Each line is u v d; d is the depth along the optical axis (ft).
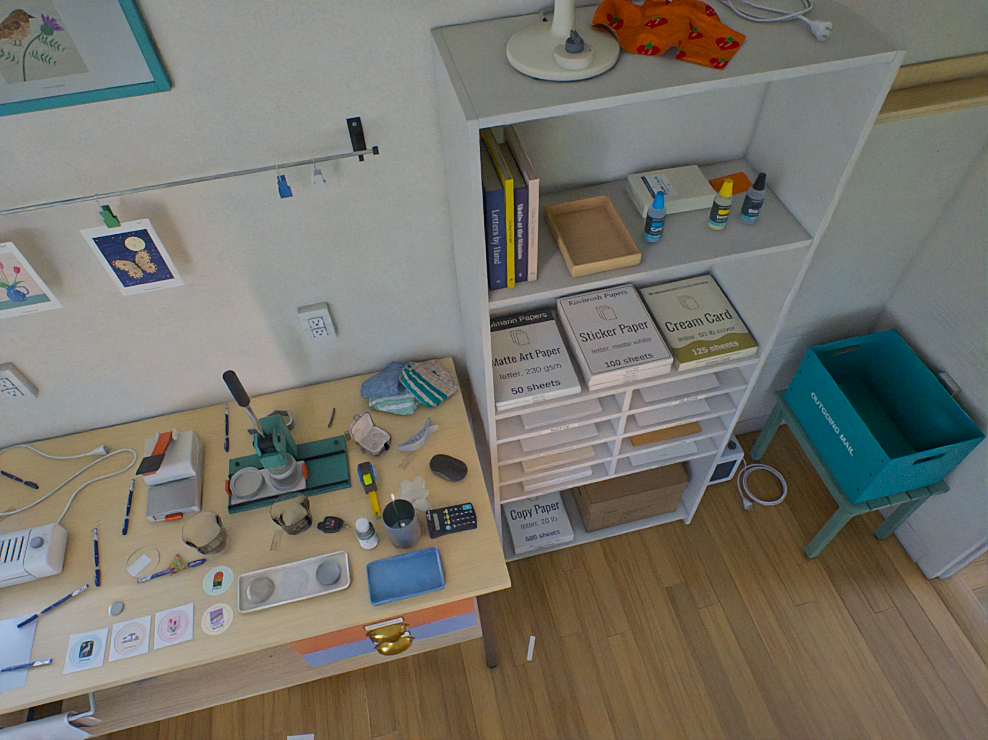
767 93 4.723
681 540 8.026
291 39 3.769
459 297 5.587
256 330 5.428
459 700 6.994
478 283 4.114
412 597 4.801
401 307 5.621
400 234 5.023
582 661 7.196
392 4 3.753
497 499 6.424
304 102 4.067
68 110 3.775
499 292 4.332
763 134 4.873
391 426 5.750
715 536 8.043
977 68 5.055
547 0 3.941
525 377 5.407
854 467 6.604
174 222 4.488
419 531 5.036
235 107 3.989
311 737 6.820
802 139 4.449
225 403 5.971
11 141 3.831
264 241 4.779
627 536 8.083
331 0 3.662
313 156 4.358
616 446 6.198
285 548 5.073
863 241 6.421
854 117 3.937
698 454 6.744
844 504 6.787
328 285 5.241
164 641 4.659
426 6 3.805
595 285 4.391
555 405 5.397
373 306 5.534
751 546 7.947
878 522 8.082
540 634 7.390
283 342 5.607
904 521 7.782
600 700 6.946
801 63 3.475
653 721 6.804
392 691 7.072
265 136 4.174
